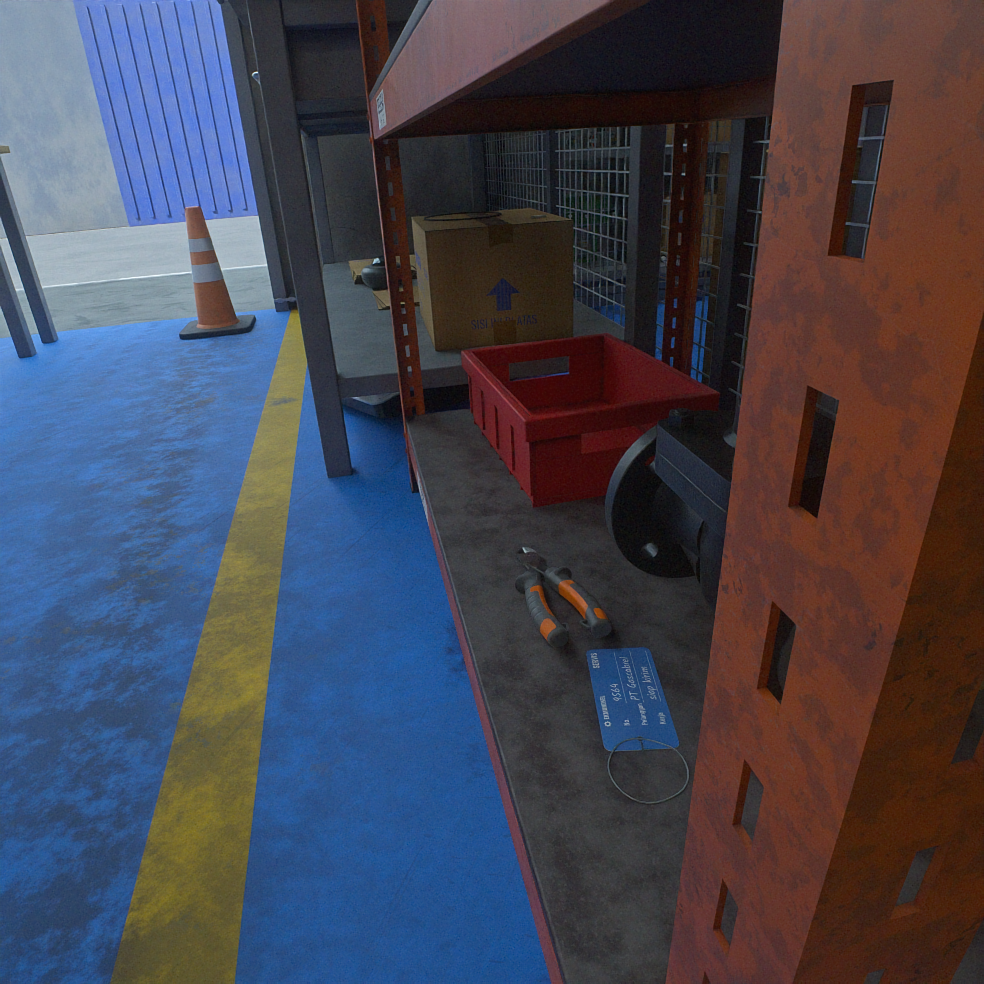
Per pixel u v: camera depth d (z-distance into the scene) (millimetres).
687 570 646
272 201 2808
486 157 2863
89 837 642
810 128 88
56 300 3632
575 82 875
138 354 2389
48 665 877
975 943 384
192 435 1618
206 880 597
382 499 1256
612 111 1086
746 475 116
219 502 1283
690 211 1186
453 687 803
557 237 1350
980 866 118
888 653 88
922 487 78
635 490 595
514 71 717
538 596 680
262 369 2107
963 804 107
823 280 90
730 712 134
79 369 2253
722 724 138
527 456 886
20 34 7768
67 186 8545
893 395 81
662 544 626
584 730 552
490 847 613
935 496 77
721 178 1317
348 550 1099
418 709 774
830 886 110
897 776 100
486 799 660
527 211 1588
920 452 78
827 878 109
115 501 1314
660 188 1234
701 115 1098
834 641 98
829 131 85
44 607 998
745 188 1054
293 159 1096
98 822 657
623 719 558
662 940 400
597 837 464
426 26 394
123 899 584
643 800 489
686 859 167
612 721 557
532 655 638
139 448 1562
